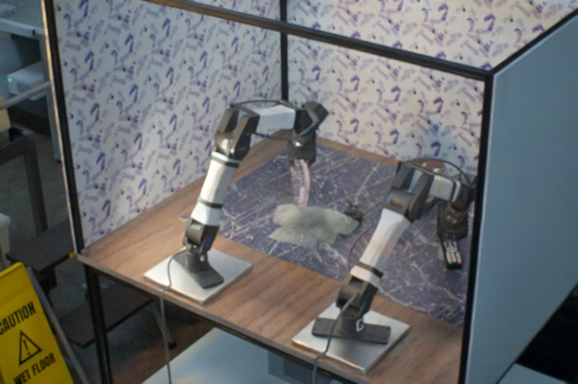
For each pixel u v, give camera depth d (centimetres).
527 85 204.5
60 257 361.6
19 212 489.2
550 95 218.0
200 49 319.0
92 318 309.6
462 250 296.7
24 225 478.3
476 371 229.2
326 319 263.5
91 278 300.6
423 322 266.3
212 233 279.8
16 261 360.9
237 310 272.3
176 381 342.4
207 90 328.0
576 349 359.8
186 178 332.0
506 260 224.1
